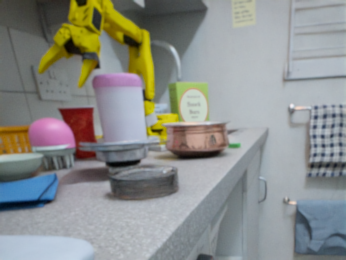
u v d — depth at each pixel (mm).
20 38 830
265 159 1686
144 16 1515
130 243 238
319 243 1721
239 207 1187
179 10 1440
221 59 1528
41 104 913
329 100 1512
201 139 625
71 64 1030
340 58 1423
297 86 1513
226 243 1262
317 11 1379
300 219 1728
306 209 1664
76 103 1065
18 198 352
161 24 1516
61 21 893
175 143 639
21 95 842
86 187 433
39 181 437
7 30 790
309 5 1375
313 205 1648
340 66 1436
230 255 1281
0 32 771
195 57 1547
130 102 634
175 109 979
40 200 363
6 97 797
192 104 992
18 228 282
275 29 1435
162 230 262
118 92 618
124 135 653
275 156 1670
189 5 1379
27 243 186
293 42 1443
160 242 238
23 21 843
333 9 1365
